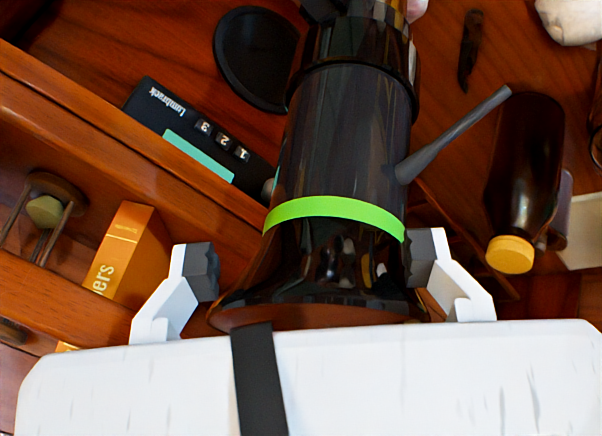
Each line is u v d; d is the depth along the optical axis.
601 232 0.660
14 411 0.382
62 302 0.223
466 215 0.754
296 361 0.129
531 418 0.126
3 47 0.163
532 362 0.131
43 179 0.273
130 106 0.307
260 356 0.127
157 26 0.314
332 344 0.131
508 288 0.837
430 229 0.159
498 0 0.352
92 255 0.426
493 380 0.129
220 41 0.354
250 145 0.403
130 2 0.290
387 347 0.132
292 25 0.410
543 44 0.386
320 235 0.171
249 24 0.377
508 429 0.124
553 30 0.327
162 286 0.148
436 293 0.166
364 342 0.132
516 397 0.128
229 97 0.379
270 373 0.124
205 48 0.351
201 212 0.269
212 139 0.365
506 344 0.133
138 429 0.121
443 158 0.629
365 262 0.168
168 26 0.321
